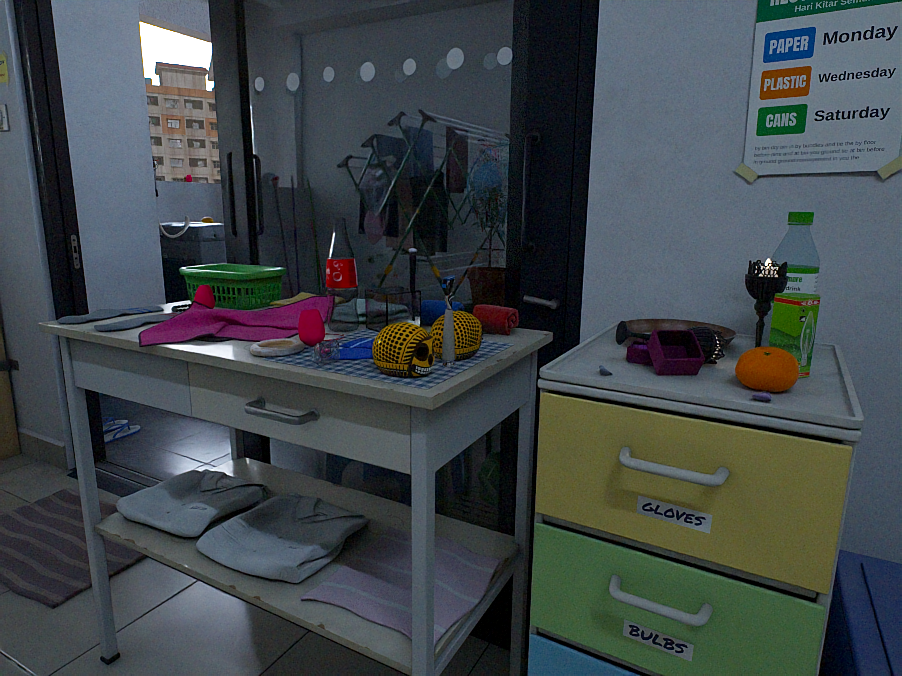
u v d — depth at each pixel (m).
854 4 0.869
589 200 1.114
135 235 3.537
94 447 2.288
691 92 0.998
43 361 2.195
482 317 1.085
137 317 1.187
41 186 2.037
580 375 0.736
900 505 0.960
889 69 0.862
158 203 4.335
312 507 1.289
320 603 1.000
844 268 0.939
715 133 0.992
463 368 0.848
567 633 0.803
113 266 3.439
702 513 0.681
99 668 1.288
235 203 1.612
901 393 0.932
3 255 2.197
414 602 0.826
